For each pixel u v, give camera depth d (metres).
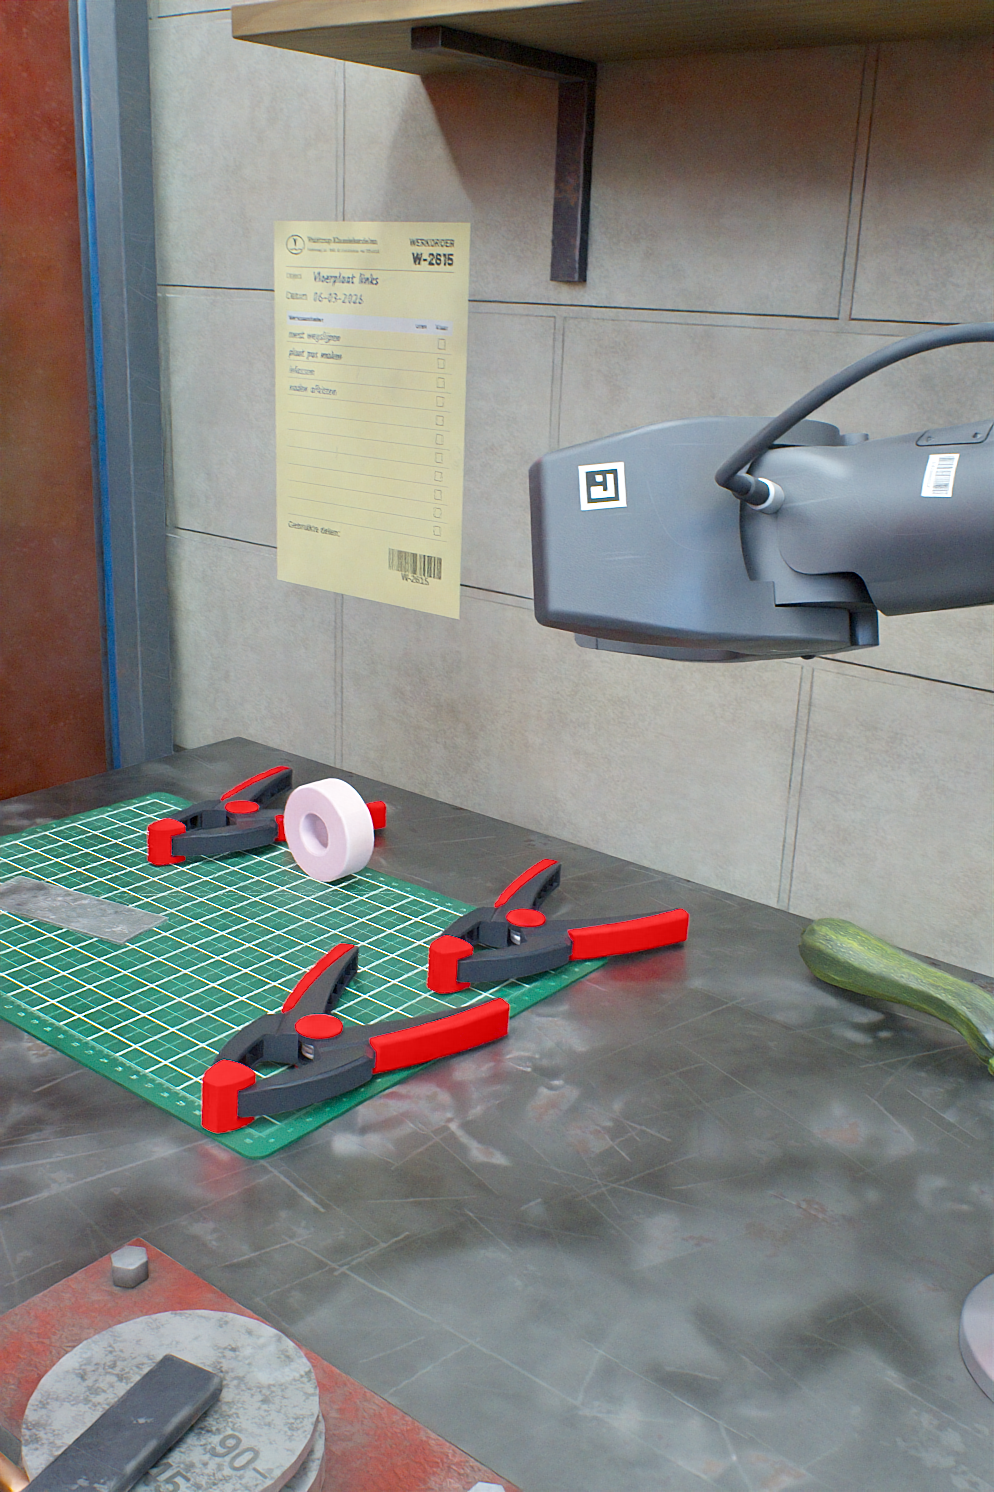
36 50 1.330
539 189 1.022
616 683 1.072
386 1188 0.683
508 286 1.056
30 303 1.417
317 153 1.144
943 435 0.505
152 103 1.249
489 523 1.115
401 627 1.197
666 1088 0.778
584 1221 0.664
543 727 1.125
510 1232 0.655
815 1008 0.871
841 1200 0.687
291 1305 0.603
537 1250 0.643
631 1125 0.742
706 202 0.944
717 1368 0.577
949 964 0.936
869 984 0.865
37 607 1.521
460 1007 0.810
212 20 1.184
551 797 1.135
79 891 0.988
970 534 0.489
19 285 1.422
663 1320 0.603
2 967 0.877
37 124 1.352
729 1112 0.757
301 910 0.972
